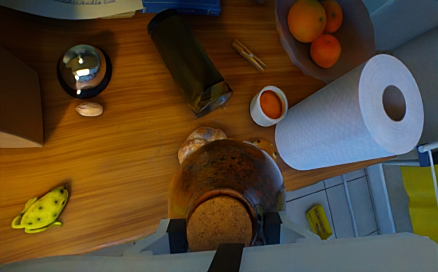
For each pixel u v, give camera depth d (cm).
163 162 42.4
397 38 132.7
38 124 33.1
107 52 39.8
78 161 36.7
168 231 14.1
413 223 81.6
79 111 36.2
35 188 33.6
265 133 51.2
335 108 35.6
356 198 175.8
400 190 164.5
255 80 51.4
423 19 113.1
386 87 34.1
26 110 30.7
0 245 32.2
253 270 10.2
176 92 44.4
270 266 10.5
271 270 10.3
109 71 39.2
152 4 42.0
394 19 108.8
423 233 79.1
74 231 35.4
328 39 53.6
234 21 50.5
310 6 48.7
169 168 42.7
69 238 35.0
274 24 54.6
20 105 29.8
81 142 37.1
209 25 48.2
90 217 36.8
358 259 11.1
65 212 35.1
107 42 39.8
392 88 35.5
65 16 35.7
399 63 36.0
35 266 9.3
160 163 42.2
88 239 36.3
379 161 64.7
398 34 127.3
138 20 42.4
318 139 40.2
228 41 49.6
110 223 38.1
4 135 27.8
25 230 31.7
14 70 30.4
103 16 38.1
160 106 43.0
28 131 30.4
